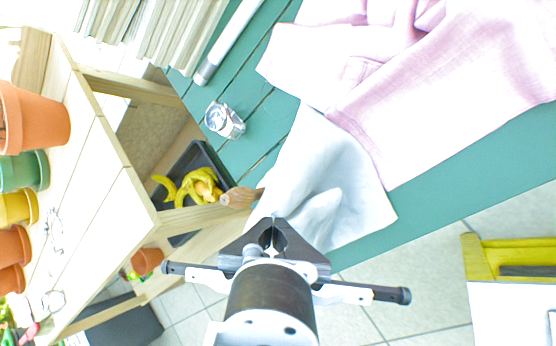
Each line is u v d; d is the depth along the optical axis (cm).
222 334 15.2
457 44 23.5
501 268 62.8
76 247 67.3
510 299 42.9
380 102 29.6
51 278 85.4
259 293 15.5
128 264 157.6
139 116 92.7
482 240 68.0
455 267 81.3
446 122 26.8
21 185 67.7
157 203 119.7
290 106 37.5
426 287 86.9
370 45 27.3
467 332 82.0
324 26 31.0
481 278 46.6
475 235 73.0
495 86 24.3
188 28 41.0
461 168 27.0
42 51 57.3
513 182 24.9
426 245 85.1
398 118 29.4
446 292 83.7
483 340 45.9
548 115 22.9
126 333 176.2
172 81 52.0
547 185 66.9
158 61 43.0
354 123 32.1
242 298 15.8
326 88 33.6
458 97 26.0
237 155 44.8
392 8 27.0
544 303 40.6
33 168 67.8
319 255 20.9
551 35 21.8
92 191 55.7
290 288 15.9
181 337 182.9
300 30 33.1
